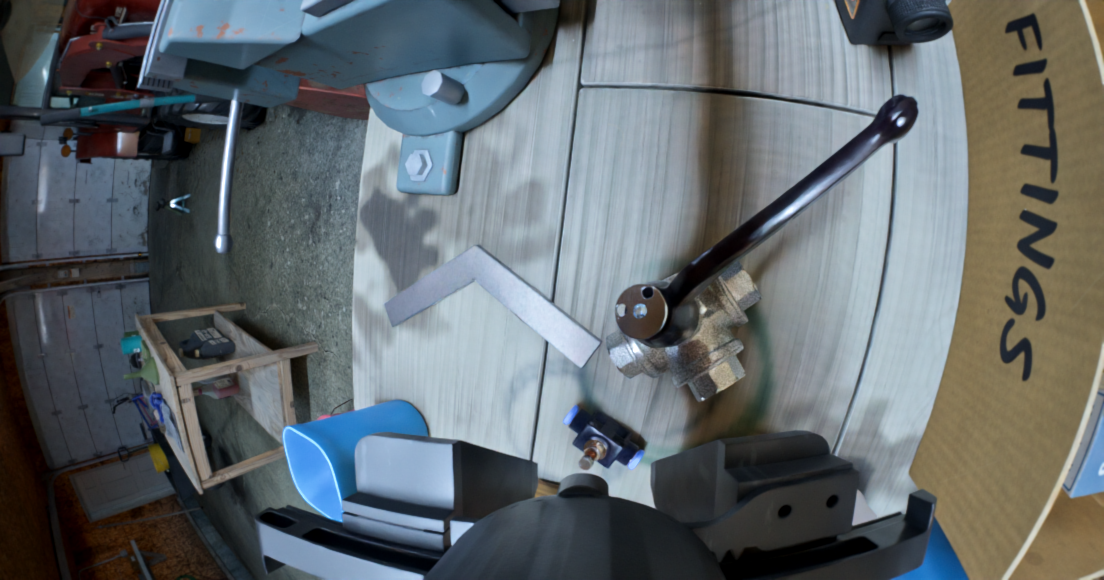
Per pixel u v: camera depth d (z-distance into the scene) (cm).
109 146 156.1
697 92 19.0
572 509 5.4
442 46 18.5
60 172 226.1
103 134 151.3
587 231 22.3
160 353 112.2
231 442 247.5
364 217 30.5
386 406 27.9
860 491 15.8
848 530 5.7
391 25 15.8
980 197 11.2
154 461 238.8
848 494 5.9
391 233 29.1
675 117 19.6
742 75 17.7
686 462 10.4
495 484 11.1
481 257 25.0
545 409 24.4
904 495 14.4
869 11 11.2
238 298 203.8
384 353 30.6
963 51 10.5
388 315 29.2
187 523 366.8
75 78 85.6
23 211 183.3
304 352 155.7
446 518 8.0
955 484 9.6
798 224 17.3
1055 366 5.2
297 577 234.3
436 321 27.8
